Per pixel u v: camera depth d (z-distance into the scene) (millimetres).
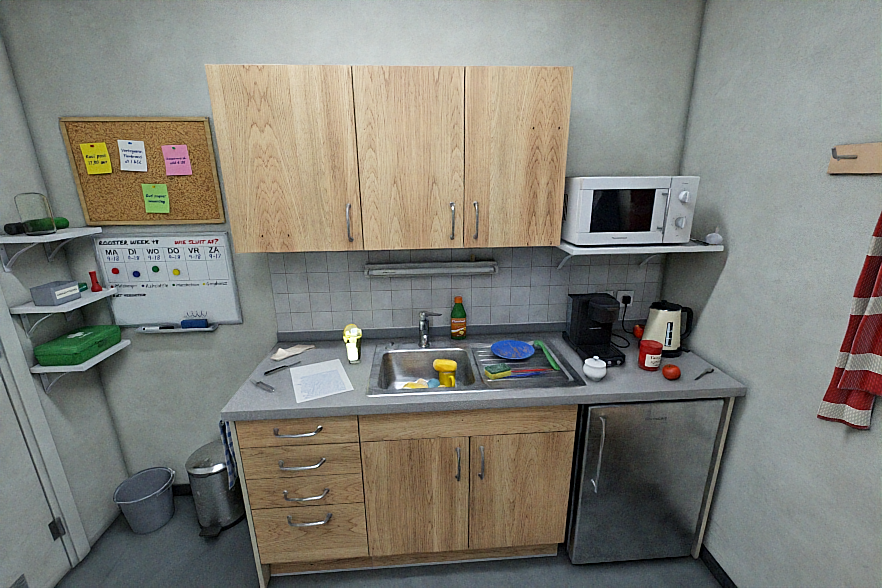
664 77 1742
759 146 1431
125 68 1594
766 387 1432
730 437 1605
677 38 1701
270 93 1370
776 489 1403
